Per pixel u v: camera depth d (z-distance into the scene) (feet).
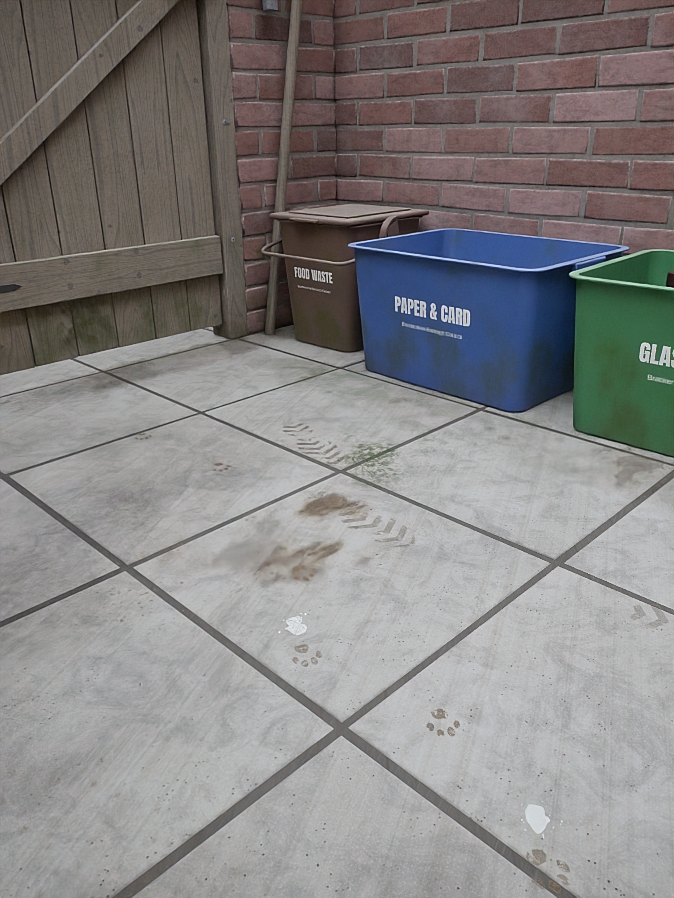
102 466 4.710
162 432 5.218
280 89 7.035
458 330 5.510
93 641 3.102
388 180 7.401
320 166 7.655
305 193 7.619
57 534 3.928
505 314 5.150
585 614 3.214
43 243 5.938
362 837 2.230
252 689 2.820
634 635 3.078
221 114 6.657
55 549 3.787
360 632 3.122
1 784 2.429
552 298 5.161
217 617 3.236
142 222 6.510
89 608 3.318
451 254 6.894
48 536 3.910
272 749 2.546
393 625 3.163
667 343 4.424
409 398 5.776
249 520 4.029
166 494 4.330
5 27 5.310
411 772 2.449
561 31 5.739
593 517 3.997
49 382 6.295
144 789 2.401
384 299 5.956
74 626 3.199
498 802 2.331
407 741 2.567
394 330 5.999
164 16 6.121
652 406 4.638
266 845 2.210
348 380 6.206
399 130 7.113
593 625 3.143
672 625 3.135
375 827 2.261
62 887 2.094
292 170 7.409
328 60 7.341
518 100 6.162
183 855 2.187
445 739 2.573
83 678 2.893
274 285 7.421
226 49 6.509
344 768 2.471
